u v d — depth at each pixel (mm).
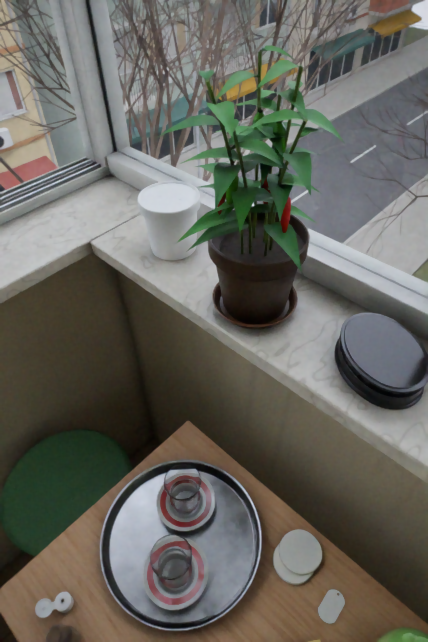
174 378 1161
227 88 476
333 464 833
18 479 1028
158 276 743
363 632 667
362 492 814
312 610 688
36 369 1017
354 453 765
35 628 682
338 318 664
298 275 735
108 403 1288
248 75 490
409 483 702
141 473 830
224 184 478
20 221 871
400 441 522
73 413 1193
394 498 753
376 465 738
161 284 729
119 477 1024
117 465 1045
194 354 999
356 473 794
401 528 788
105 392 1251
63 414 1164
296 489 1004
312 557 731
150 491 823
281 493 1075
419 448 515
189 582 710
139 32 5713
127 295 1085
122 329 1172
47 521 960
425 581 827
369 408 554
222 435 1140
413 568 832
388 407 550
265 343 634
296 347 627
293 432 874
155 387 1304
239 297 616
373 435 535
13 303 886
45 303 944
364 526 877
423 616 906
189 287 721
